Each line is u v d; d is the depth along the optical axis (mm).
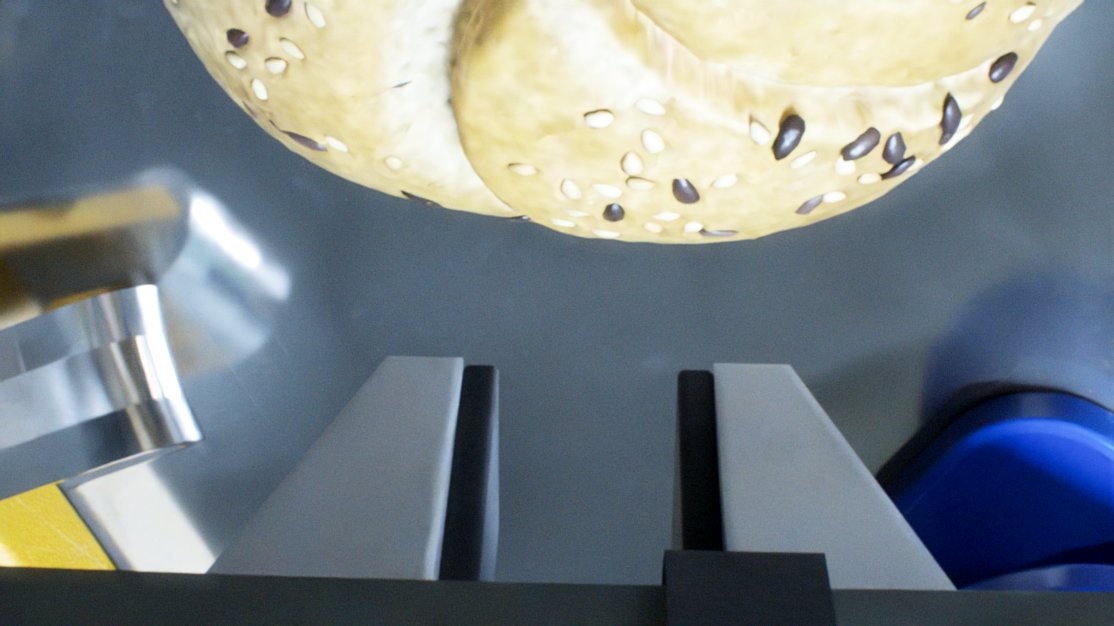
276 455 353
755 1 246
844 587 122
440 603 85
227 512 360
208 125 328
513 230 326
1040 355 318
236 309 342
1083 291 312
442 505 130
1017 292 314
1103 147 301
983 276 314
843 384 326
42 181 338
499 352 336
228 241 337
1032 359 318
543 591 86
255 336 343
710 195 267
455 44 264
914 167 272
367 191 328
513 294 331
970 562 330
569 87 256
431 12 262
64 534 360
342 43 260
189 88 326
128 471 361
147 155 333
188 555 366
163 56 324
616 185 265
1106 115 299
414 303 335
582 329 331
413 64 266
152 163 333
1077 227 307
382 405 141
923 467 324
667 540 345
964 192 309
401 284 334
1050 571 294
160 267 341
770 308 323
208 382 349
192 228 337
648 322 328
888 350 322
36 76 330
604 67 254
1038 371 319
